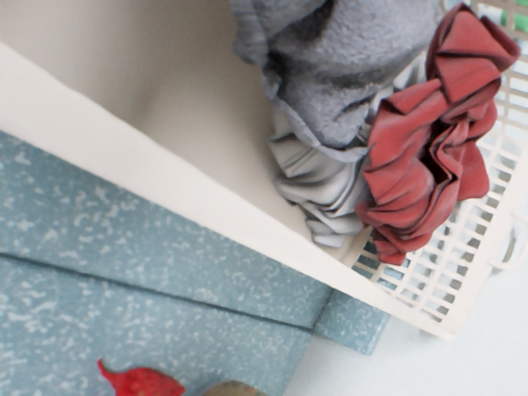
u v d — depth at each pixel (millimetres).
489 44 263
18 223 174
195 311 289
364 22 140
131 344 251
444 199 294
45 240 186
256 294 347
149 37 189
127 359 253
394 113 259
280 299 383
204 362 320
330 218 343
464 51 257
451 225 473
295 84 159
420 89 255
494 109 358
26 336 195
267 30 117
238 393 331
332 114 171
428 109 256
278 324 403
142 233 228
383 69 172
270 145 264
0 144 159
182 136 224
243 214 72
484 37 261
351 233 414
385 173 261
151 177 54
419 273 511
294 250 91
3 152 160
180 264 261
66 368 219
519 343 489
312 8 118
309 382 488
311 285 427
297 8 113
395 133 254
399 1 153
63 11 158
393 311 181
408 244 341
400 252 364
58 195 184
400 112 258
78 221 195
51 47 159
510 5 321
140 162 52
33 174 172
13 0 144
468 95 261
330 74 160
